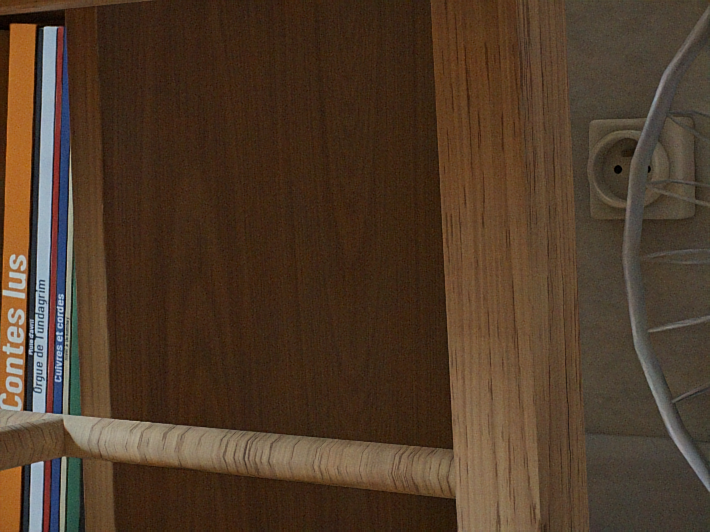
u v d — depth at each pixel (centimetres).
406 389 106.7
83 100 83.4
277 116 95.0
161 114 86.7
